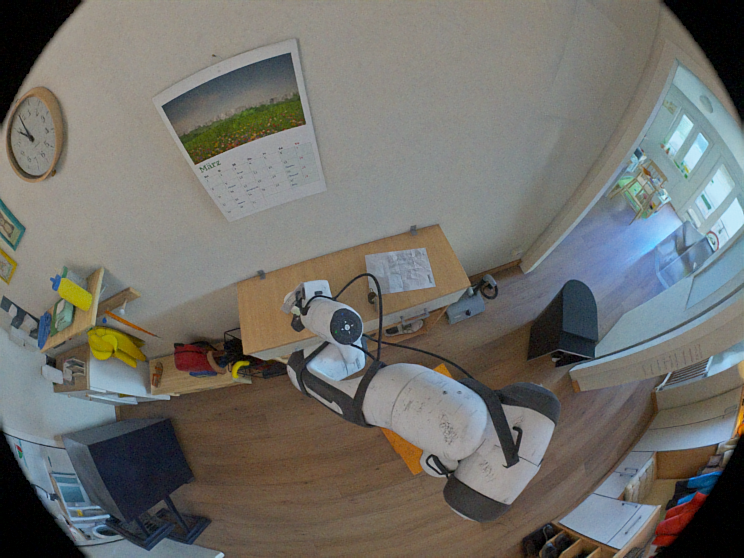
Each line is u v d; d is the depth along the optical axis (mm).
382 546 956
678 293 775
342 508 1114
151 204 451
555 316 1294
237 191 543
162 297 787
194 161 417
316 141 515
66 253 353
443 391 271
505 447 214
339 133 515
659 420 878
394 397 302
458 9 271
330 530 1023
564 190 1048
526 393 259
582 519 646
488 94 490
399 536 996
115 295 623
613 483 751
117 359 989
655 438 744
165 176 414
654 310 996
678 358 486
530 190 965
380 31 311
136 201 416
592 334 1129
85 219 340
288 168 545
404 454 776
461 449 222
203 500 1030
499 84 461
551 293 1743
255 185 551
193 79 265
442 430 234
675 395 822
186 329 1095
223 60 265
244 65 291
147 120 281
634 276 1774
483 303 1649
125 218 432
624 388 1278
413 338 1639
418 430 254
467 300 1659
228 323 1196
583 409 1283
